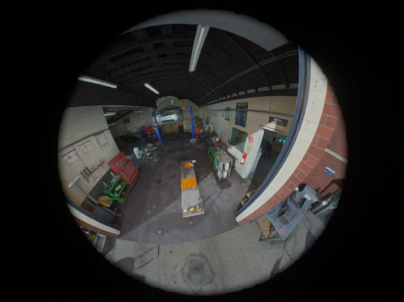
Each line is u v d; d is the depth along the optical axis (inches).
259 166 120.24
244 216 44.50
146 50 26.40
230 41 21.47
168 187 94.86
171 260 26.59
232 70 48.18
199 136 263.77
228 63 42.21
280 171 21.21
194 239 43.83
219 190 89.29
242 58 30.85
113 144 74.09
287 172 18.37
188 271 20.36
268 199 26.13
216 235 46.19
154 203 72.66
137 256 21.91
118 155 75.24
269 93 39.90
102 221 24.67
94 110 38.83
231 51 29.16
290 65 14.40
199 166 132.82
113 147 73.84
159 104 143.83
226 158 88.33
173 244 38.66
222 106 124.87
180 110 153.57
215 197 81.27
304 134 11.90
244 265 20.55
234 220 56.14
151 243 35.67
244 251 30.37
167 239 41.76
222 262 25.92
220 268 21.92
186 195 57.12
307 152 11.61
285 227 21.88
